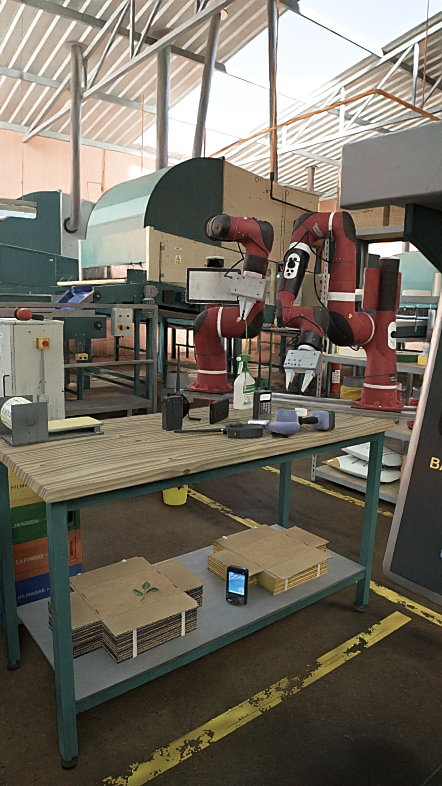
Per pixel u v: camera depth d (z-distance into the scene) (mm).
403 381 9297
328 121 10951
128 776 1380
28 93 8876
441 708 1654
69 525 2167
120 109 9802
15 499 2005
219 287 2354
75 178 7999
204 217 6415
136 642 1556
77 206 8086
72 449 1533
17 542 2028
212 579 2030
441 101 10390
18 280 7773
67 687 1348
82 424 1682
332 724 1587
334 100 10104
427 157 221
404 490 277
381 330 2092
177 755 1457
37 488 1253
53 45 7715
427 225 284
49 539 1279
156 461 1446
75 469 1354
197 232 6387
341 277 1984
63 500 1231
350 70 9138
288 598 1910
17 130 9852
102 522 3038
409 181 229
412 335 9491
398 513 278
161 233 5860
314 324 1877
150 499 3420
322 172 13792
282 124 6567
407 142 228
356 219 3390
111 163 11437
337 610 2216
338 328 2021
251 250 1820
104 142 10995
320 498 3527
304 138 11743
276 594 1935
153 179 6147
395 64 8750
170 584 1788
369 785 1368
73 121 7847
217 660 1879
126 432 1751
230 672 1817
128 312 5531
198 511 3249
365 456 3546
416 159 225
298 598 1911
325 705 1668
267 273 6890
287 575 1938
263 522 3112
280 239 7233
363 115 10792
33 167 10421
